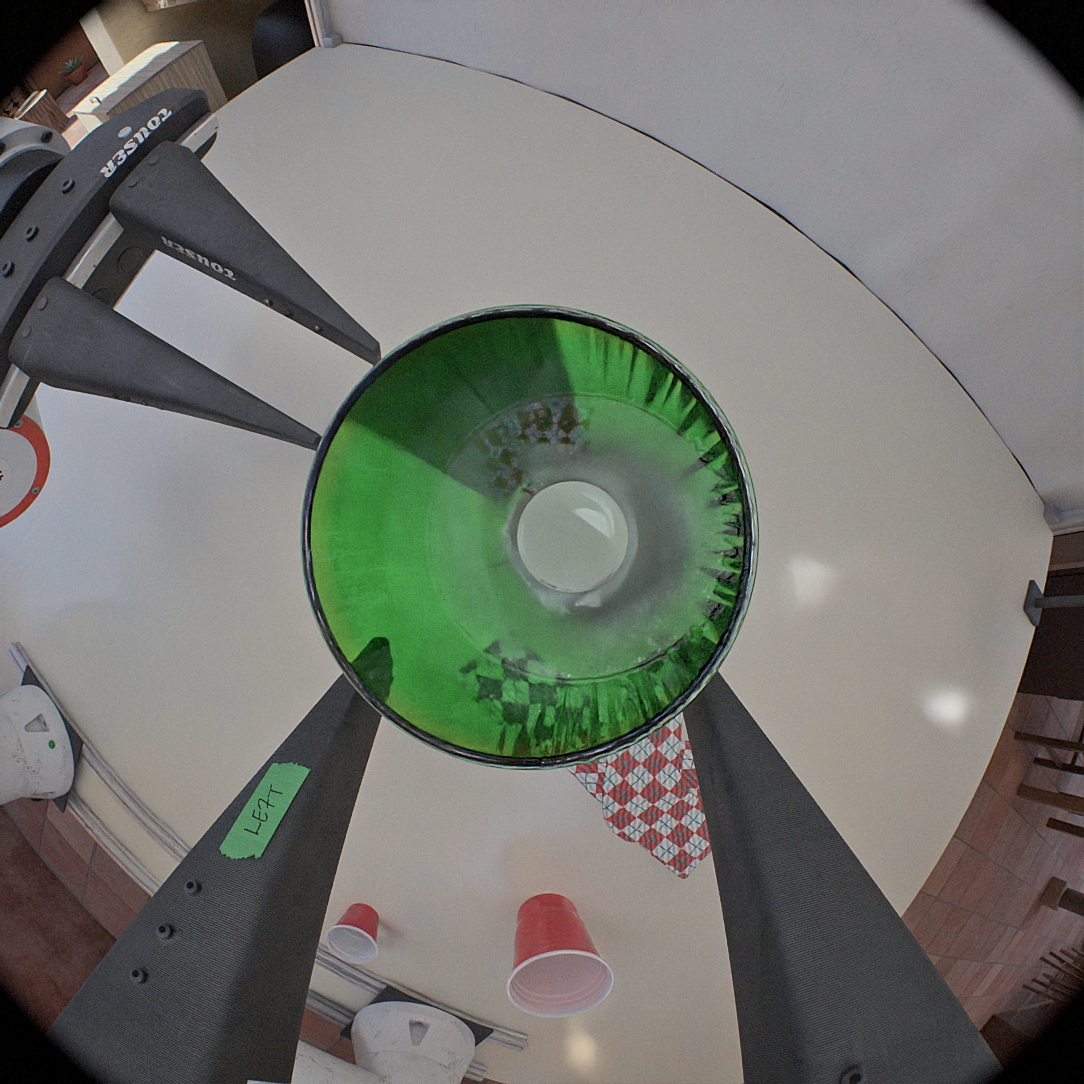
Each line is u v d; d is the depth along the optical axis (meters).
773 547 0.481
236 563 0.424
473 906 0.407
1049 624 0.986
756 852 0.058
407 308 0.471
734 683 0.461
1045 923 1.293
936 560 0.508
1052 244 0.257
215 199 0.102
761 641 0.469
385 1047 0.288
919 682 0.486
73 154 0.071
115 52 0.531
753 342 0.509
